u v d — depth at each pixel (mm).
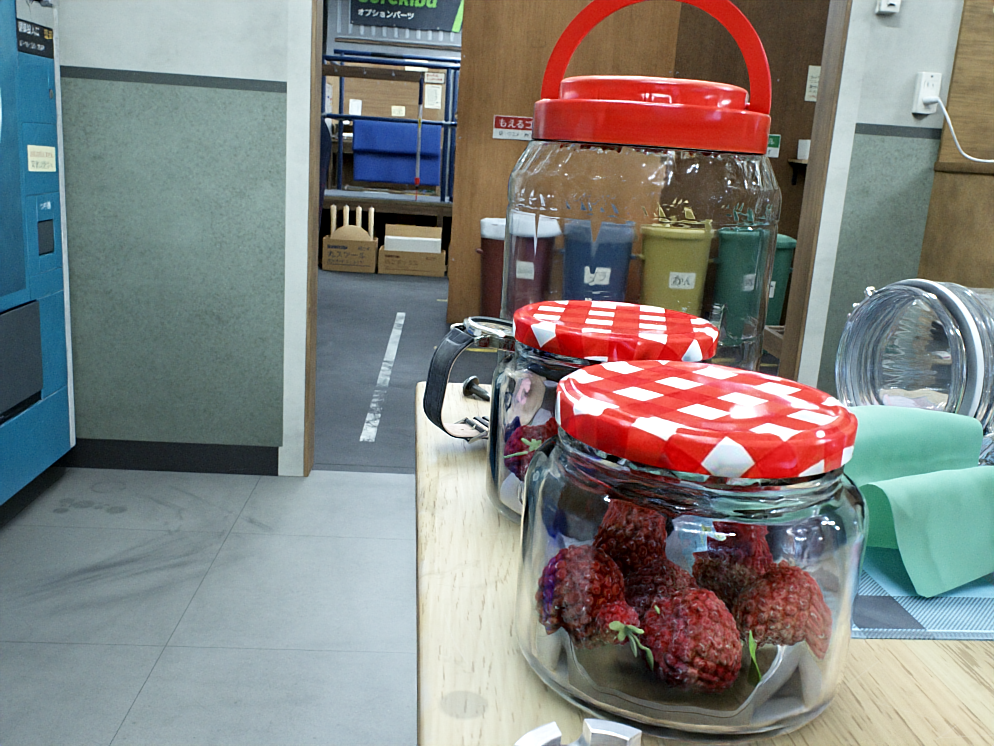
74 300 2146
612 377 282
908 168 2185
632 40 4139
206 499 2098
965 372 454
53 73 1928
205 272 2148
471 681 268
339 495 2174
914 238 2226
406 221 6820
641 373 290
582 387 267
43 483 2127
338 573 1784
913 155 2179
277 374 2214
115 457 2237
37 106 1861
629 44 4142
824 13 4159
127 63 2033
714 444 228
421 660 280
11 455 1824
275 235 2138
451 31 12429
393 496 2191
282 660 1476
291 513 2052
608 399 257
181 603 1632
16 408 1845
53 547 1812
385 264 5875
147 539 1875
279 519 2016
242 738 1280
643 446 235
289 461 2267
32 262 1874
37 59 1851
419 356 3655
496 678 270
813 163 2232
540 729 217
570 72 4155
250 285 2161
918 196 2202
